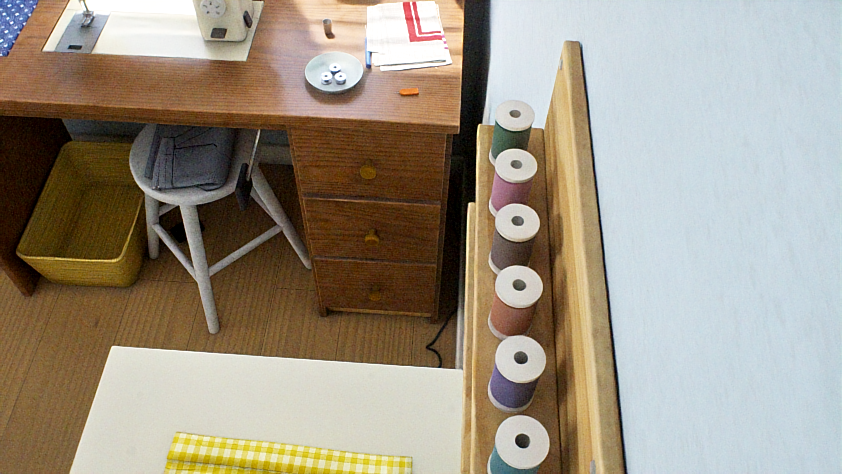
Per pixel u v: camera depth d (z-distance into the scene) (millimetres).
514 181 463
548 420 415
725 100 232
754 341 201
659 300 287
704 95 251
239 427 831
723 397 220
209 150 1599
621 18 377
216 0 1272
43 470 1654
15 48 1356
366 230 1546
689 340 251
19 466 1658
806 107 180
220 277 1965
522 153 475
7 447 1683
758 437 195
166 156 1590
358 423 836
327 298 1787
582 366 365
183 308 1907
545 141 538
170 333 1864
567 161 442
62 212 2008
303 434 828
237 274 1971
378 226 1531
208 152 1596
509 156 473
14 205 1815
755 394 198
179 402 848
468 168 2069
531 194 511
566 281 422
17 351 1827
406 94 1291
